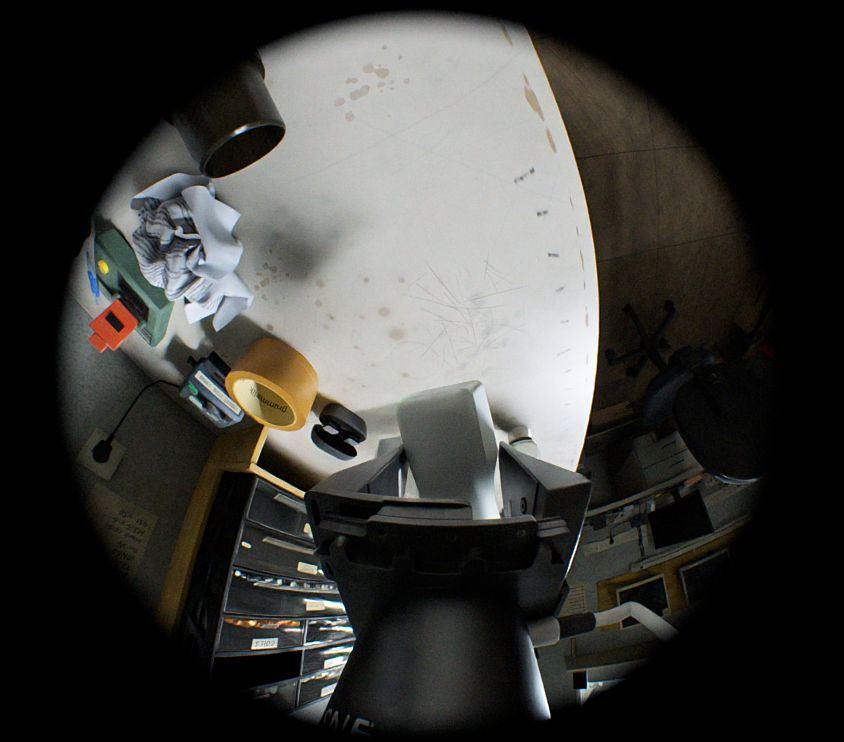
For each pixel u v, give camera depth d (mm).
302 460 445
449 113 79
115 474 179
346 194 121
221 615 126
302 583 267
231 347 223
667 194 434
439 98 72
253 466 283
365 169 109
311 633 241
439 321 194
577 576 1096
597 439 1436
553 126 74
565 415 281
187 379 209
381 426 314
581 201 107
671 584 618
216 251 107
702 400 436
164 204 70
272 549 350
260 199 115
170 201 74
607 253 716
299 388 212
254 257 149
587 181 526
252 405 235
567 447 350
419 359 225
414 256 155
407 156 103
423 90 68
